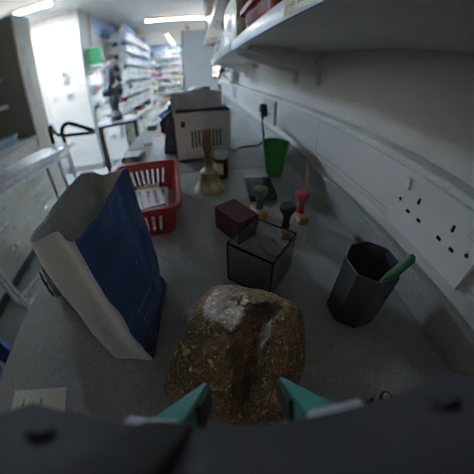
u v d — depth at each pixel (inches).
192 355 7.86
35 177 63.16
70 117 103.69
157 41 214.83
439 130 9.83
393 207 11.97
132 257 8.86
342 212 19.66
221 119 29.14
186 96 27.06
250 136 42.44
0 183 27.36
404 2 4.20
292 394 2.91
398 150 11.77
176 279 14.49
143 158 32.97
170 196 23.08
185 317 12.24
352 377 9.32
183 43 101.97
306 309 12.81
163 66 258.04
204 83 117.01
